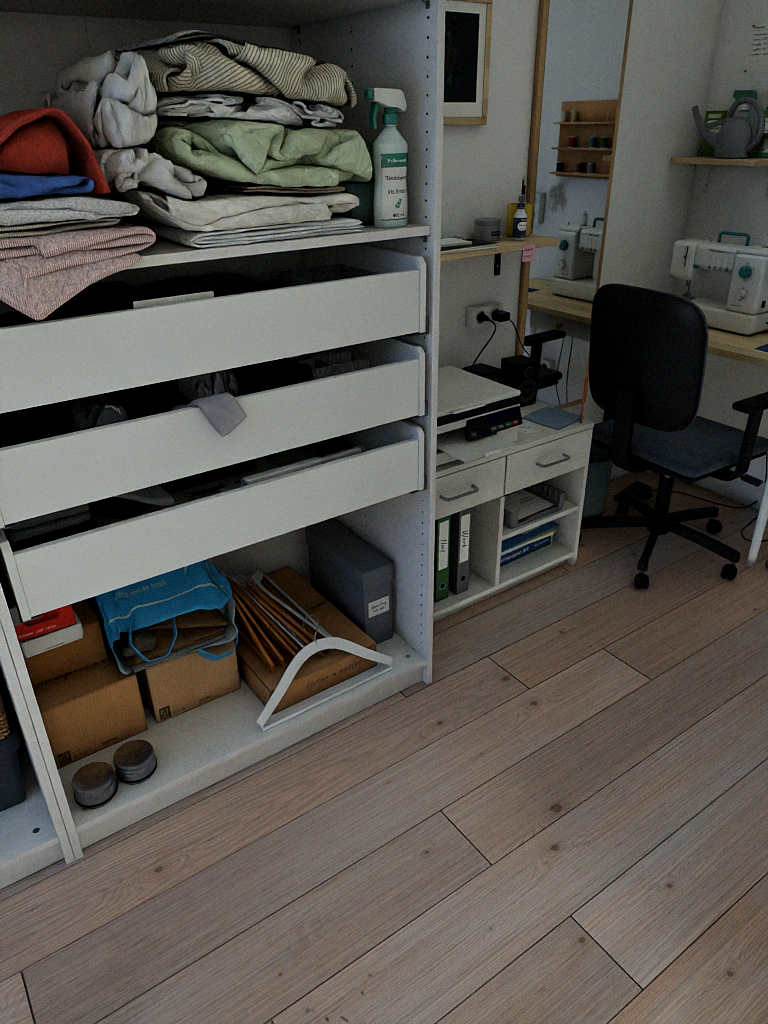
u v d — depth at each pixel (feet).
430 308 5.355
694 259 8.902
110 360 4.178
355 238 4.802
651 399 7.489
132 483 4.532
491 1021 4.344
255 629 6.820
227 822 5.610
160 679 5.985
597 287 9.062
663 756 6.129
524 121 7.587
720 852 5.321
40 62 4.992
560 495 8.223
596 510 9.687
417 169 5.052
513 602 8.120
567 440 7.810
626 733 6.365
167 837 5.499
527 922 4.877
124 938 4.819
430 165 4.934
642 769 6.010
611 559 8.884
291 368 5.050
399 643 7.046
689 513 9.080
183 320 4.334
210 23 5.497
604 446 8.498
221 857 5.342
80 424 4.509
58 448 4.196
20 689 4.588
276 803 5.760
